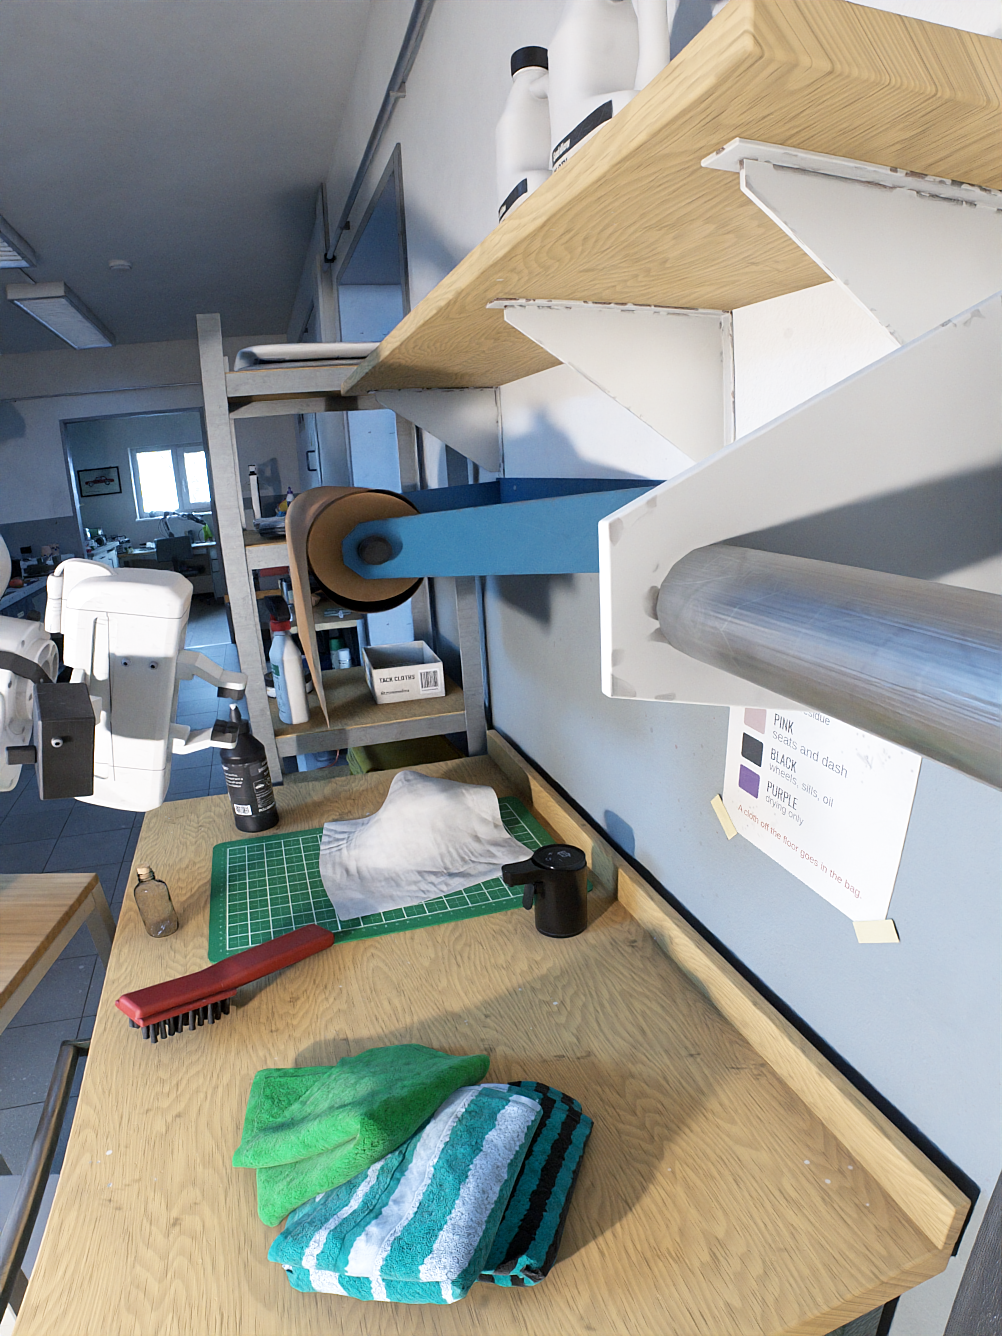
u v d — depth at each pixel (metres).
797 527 0.142
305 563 0.645
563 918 0.790
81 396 5.083
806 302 0.460
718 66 0.185
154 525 8.076
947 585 0.088
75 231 2.674
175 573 0.468
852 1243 0.425
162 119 1.883
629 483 0.741
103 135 1.937
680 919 0.747
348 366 1.109
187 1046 0.638
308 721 1.327
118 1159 0.509
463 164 1.045
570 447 0.869
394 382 0.940
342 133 2.027
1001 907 0.391
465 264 0.432
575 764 1.024
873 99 0.197
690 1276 0.414
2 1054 1.599
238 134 2.025
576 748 1.011
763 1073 0.585
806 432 0.136
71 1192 0.479
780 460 0.136
